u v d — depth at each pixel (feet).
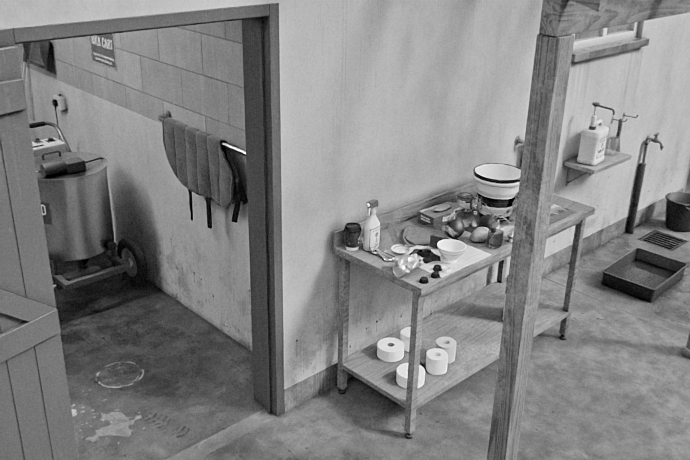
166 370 14.375
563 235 18.409
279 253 12.033
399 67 12.624
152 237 16.867
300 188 11.915
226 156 13.556
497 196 13.505
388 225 13.473
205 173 13.926
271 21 10.560
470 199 14.082
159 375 14.223
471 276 16.125
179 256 16.185
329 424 13.056
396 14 12.197
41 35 8.472
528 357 9.982
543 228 9.205
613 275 17.653
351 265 13.327
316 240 12.524
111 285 17.338
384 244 12.844
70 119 18.381
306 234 12.320
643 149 20.013
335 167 12.308
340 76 11.772
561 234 18.323
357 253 12.501
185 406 13.401
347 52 11.719
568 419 13.353
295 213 12.006
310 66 11.294
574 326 16.231
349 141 12.346
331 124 11.953
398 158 13.316
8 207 8.573
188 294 16.341
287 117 11.290
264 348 12.907
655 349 15.491
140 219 17.063
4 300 8.741
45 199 15.362
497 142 15.263
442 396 13.863
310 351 13.276
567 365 14.881
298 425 13.011
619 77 17.919
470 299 15.823
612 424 13.259
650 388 14.258
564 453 12.538
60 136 17.567
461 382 14.274
